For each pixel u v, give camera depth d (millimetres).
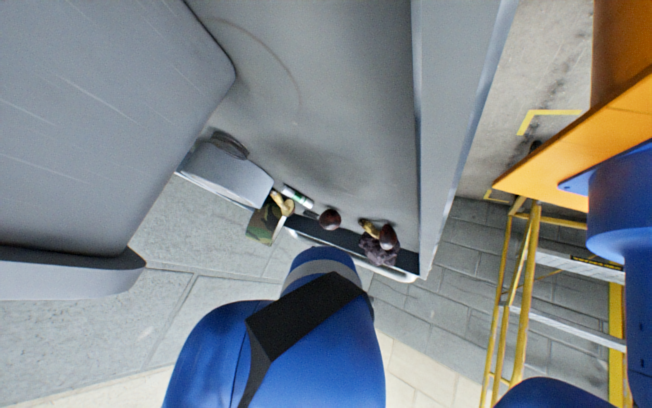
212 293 503
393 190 183
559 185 243
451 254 1603
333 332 114
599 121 170
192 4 89
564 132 194
